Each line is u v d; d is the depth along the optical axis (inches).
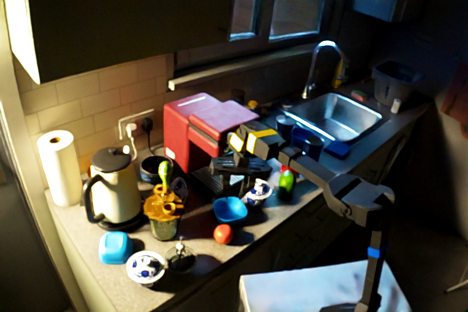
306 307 33.33
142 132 50.58
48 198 41.62
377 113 73.40
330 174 26.16
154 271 31.72
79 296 57.96
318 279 36.44
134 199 38.55
